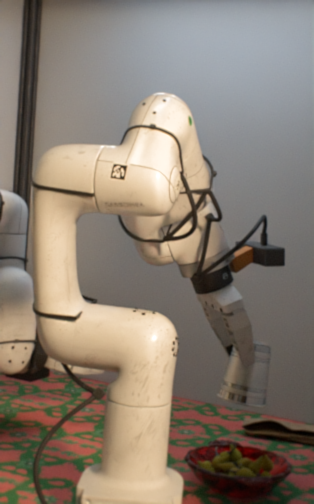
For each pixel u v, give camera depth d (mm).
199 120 1747
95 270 1878
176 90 1769
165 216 1127
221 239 1215
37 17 1914
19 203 1432
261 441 1521
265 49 1675
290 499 1245
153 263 1219
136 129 1000
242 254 1244
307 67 1636
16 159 1932
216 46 1724
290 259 1665
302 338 1659
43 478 1259
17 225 1430
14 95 1913
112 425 1041
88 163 985
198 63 1744
